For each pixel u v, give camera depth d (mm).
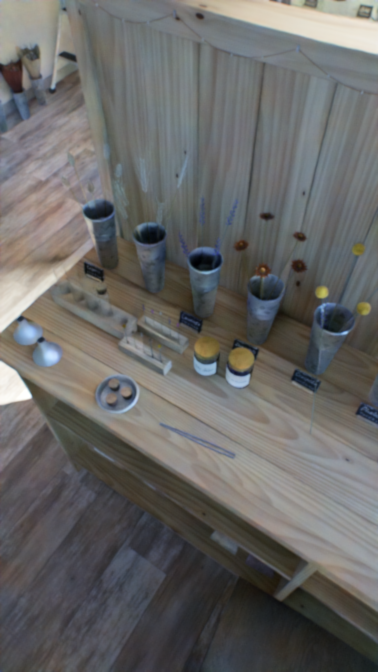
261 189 1008
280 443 1031
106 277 1315
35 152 3209
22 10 3273
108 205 1217
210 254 1122
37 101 3571
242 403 1087
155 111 1022
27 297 2480
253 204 1049
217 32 815
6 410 2106
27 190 2981
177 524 1686
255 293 1100
